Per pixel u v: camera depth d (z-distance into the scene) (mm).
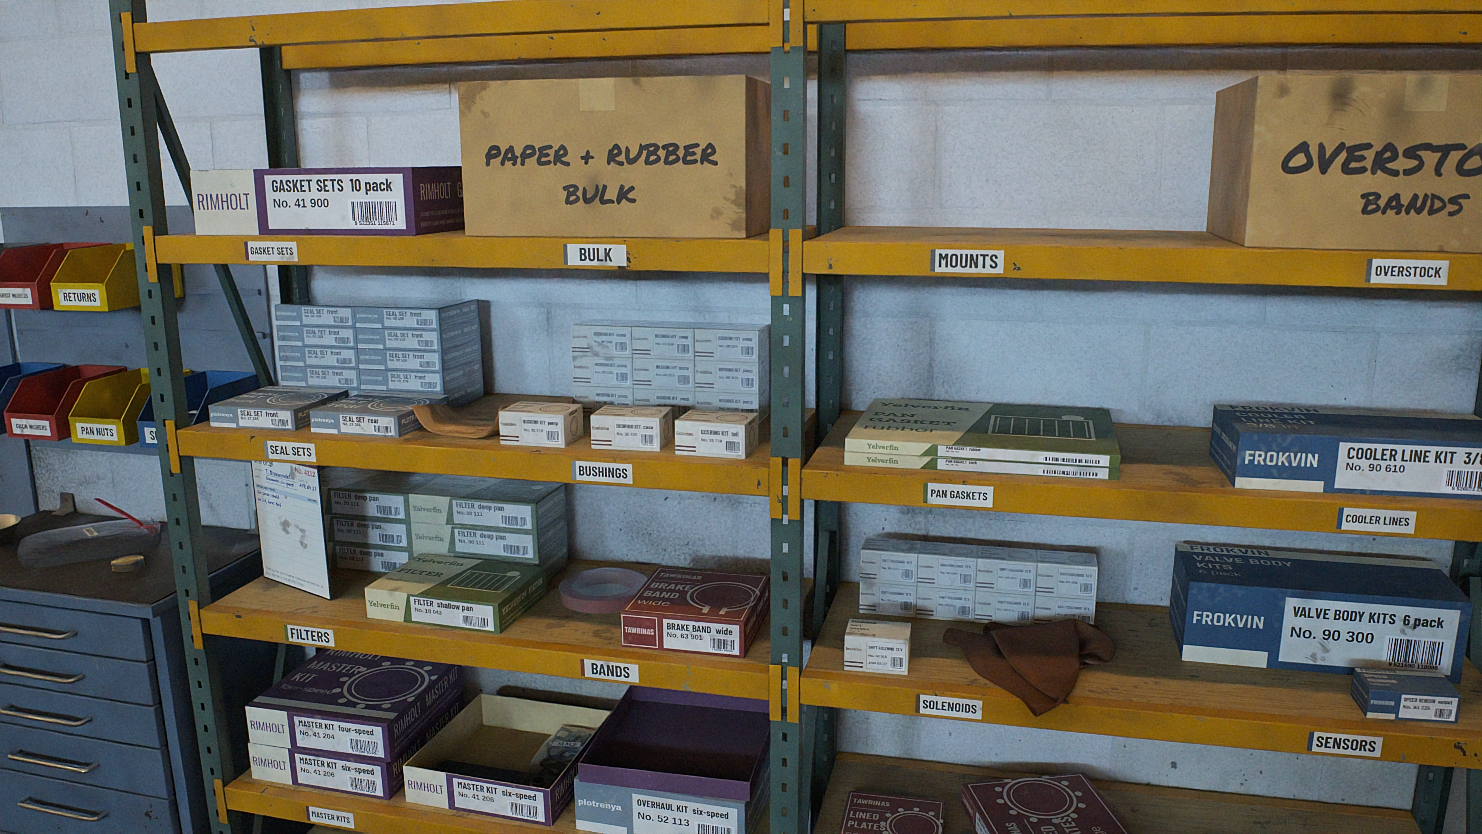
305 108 2350
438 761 2290
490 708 2463
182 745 2250
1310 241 1568
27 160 2551
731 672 1879
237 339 2500
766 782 2157
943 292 2117
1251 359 2010
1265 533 2074
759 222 1860
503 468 1898
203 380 2517
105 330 2572
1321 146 1538
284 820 2598
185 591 2130
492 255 1817
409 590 2073
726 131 1735
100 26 2427
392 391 2194
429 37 1772
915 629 2043
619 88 1757
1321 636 1832
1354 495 1619
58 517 2690
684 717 2293
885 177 2096
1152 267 1580
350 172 1901
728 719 2284
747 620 1936
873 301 2153
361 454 1960
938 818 2043
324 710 2199
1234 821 2090
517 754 2351
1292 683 1809
